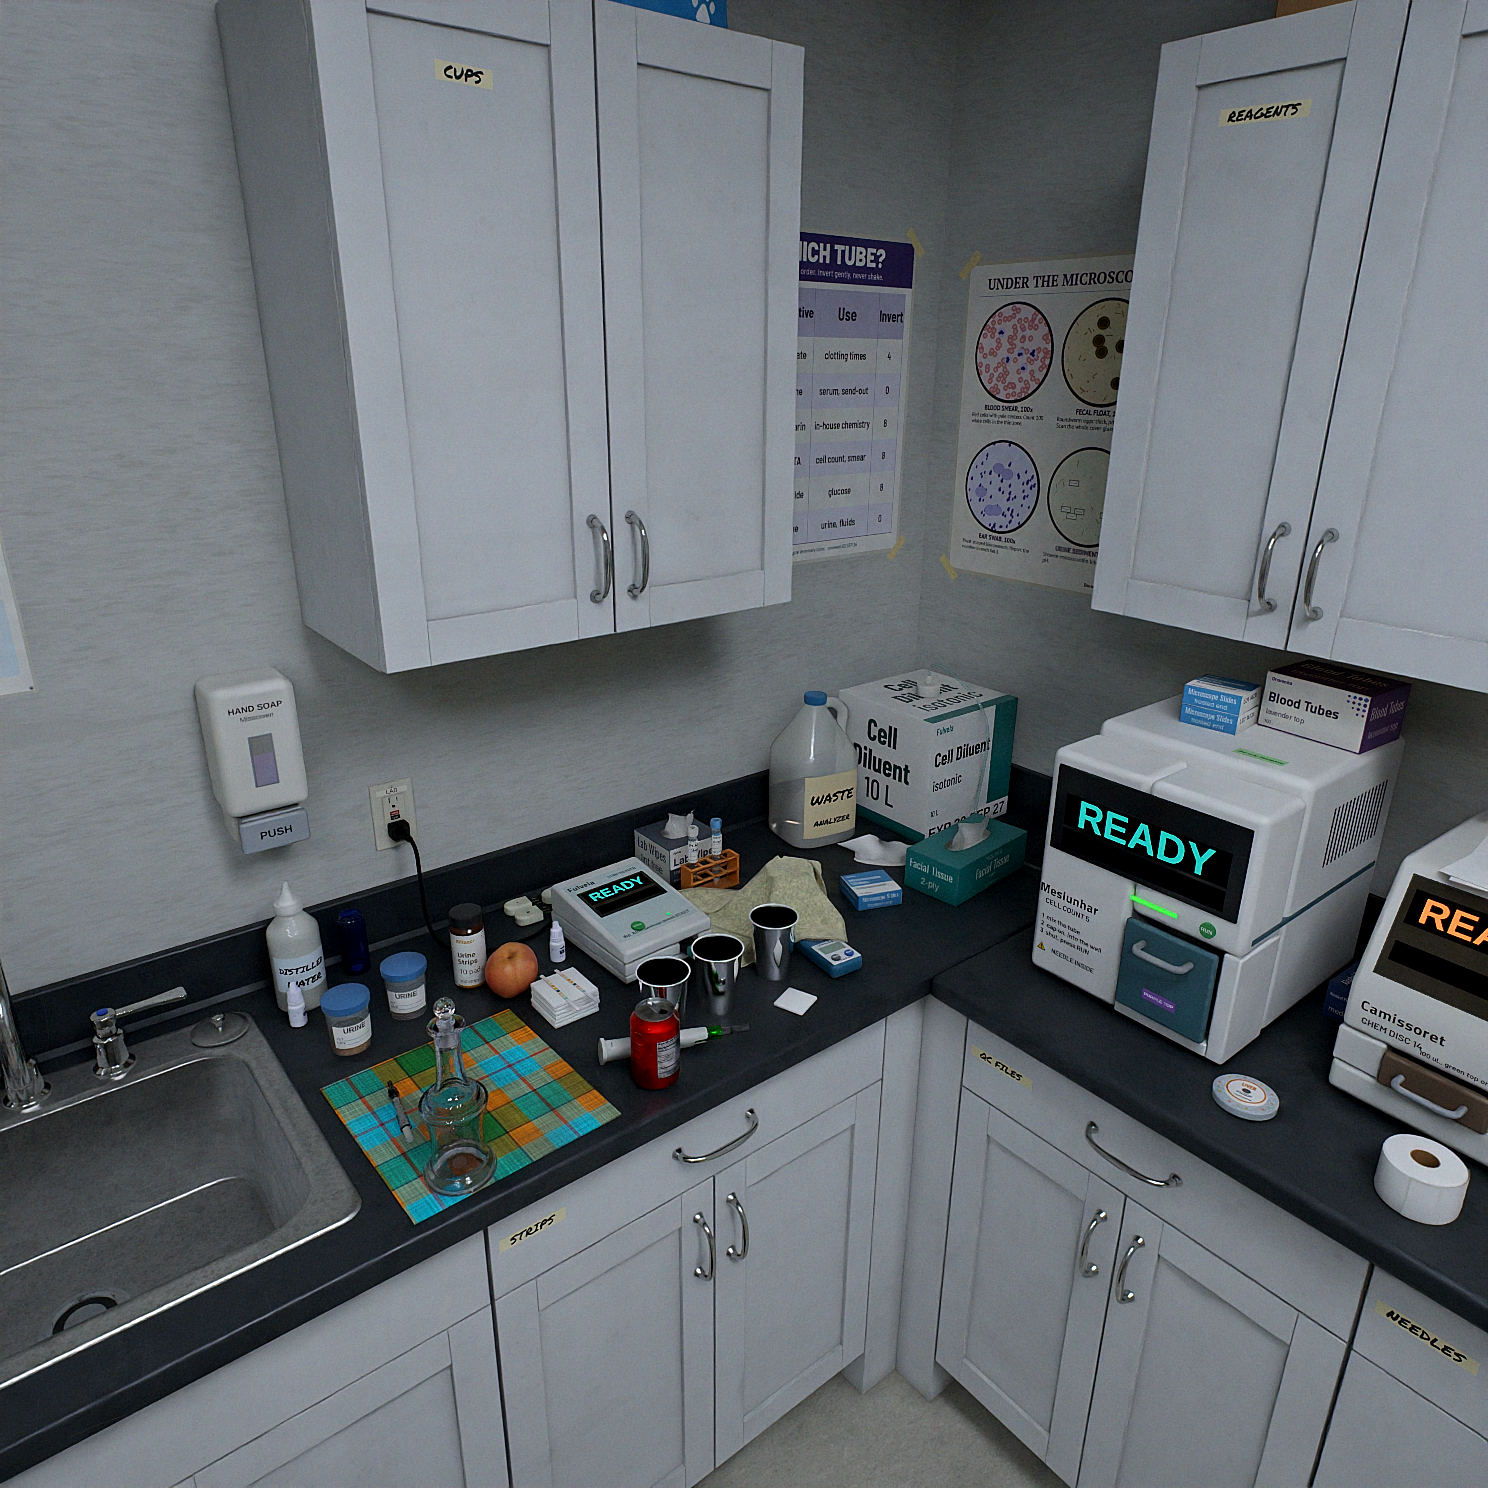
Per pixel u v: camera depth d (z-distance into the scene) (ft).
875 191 6.398
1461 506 4.008
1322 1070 4.700
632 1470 5.189
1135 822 4.736
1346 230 4.094
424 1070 4.637
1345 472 4.278
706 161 4.468
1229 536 4.736
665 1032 4.420
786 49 4.532
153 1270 4.420
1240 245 4.438
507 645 4.479
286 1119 4.335
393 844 5.558
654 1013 4.480
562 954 5.468
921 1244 6.098
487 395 4.149
